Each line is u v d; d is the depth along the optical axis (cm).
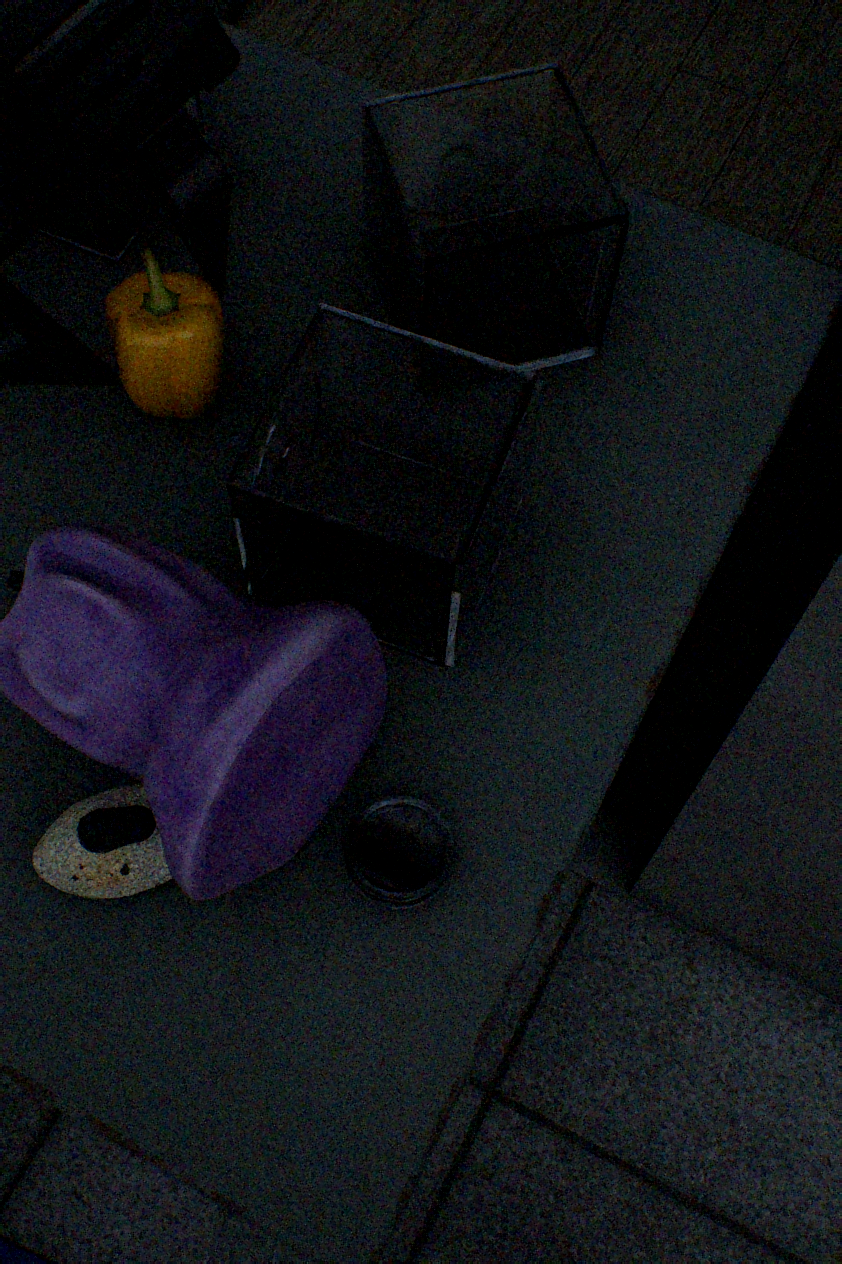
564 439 52.3
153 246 56.1
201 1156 40.7
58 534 42.9
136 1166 107.3
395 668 47.9
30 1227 105.2
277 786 39.9
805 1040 112.5
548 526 50.6
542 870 44.8
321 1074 41.8
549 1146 108.5
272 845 41.6
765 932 108.7
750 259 56.4
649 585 49.6
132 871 42.7
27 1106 109.1
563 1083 110.6
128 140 40.4
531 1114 109.5
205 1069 41.8
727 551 78.6
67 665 41.1
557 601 49.2
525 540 50.3
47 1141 108.0
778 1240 105.8
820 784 83.2
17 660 42.0
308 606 40.8
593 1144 108.6
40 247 56.0
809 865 93.9
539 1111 109.7
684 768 105.5
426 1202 106.5
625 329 54.7
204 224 45.0
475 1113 109.5
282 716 38.3
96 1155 107.6
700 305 55.3
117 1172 107.0
